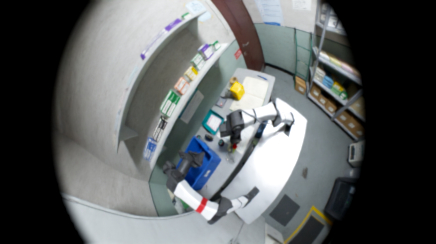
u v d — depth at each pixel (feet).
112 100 0.887
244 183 1.800
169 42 1.397
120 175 1.310
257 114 1.079
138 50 0.952
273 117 1.012
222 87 3.150
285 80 3.700
